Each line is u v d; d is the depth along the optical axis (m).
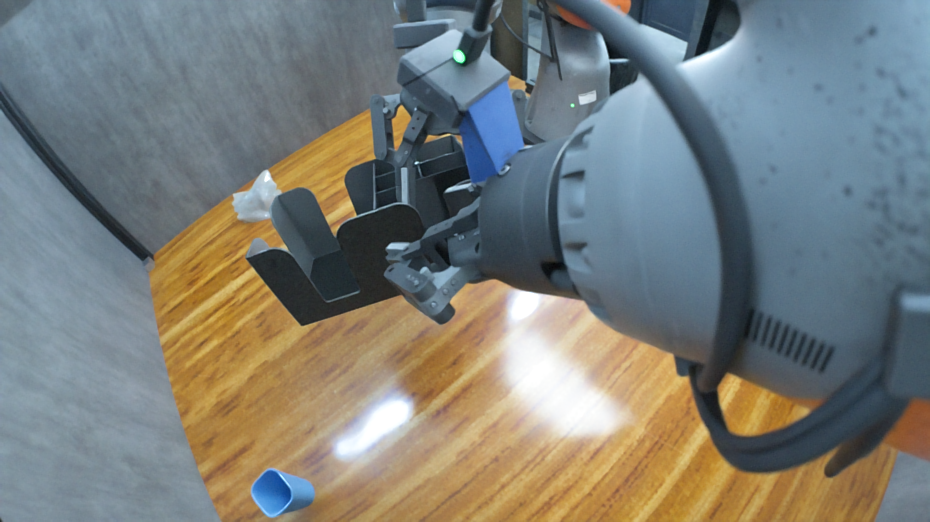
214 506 0.466
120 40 0.473
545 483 0.483
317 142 1.015
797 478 0.400
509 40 1.893
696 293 0.074
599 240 0.097
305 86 0.893
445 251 0.222
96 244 0.581
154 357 0.606
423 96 0.142
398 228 0.326
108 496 0.266
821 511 0.349
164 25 0.531
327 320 0.675
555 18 0.672
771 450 0.054
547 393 0.565
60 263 0.419
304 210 0.435
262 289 0.729
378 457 0.525
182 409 0.574
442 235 0.206
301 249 0.441
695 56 2.702
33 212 0.376
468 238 0.189
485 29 0.124
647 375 0.561
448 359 0.615
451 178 0.359
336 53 0.890
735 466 0.065
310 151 0.993
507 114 0.154
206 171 0.829
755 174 0.056
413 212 0.320
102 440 0.323
